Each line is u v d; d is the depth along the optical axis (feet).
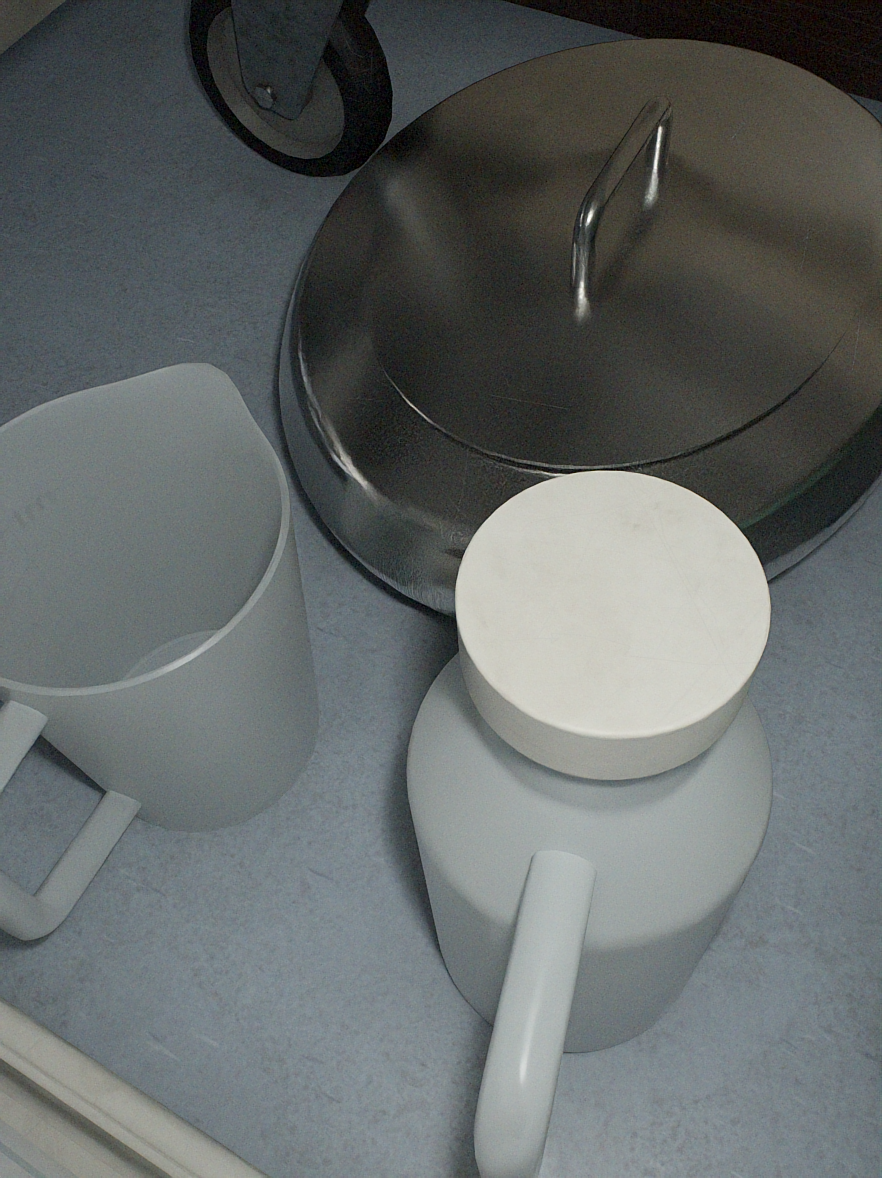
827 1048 1.334
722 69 1.782
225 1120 1.329
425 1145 1.303
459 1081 1.337
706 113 1.704
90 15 2.554
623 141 1.476
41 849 1.518
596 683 0.736
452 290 1.537
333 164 2.122
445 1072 1.343
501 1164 0.793
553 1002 0.815
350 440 1.464
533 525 0.804
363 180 1.733
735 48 1.859
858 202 1.603
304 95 1.985
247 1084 1.348
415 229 1.615
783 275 1.518
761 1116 1.300
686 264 1.518
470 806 0.923
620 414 1.416
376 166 1.748
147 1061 1.368
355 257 1.630
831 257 1.541
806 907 1.421
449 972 1.380
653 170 1.621
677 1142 1.290
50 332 2.031
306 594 1.708
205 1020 1.390
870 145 1.704
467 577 0.784
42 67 2.459
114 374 1.968
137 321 2.033
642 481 0.819
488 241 1.572
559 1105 1.317
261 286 2.063
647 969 1.023
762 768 0.970
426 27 2.458
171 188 2.222
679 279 1.505
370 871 1.477
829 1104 1.302
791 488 1.392
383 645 1.654
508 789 0.885
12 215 2.206
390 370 1.486
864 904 1.419
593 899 0.903
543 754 0.769
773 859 1.456
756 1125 1.295
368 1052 1.360
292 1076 1.350
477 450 1.426
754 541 1.391
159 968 1.426
